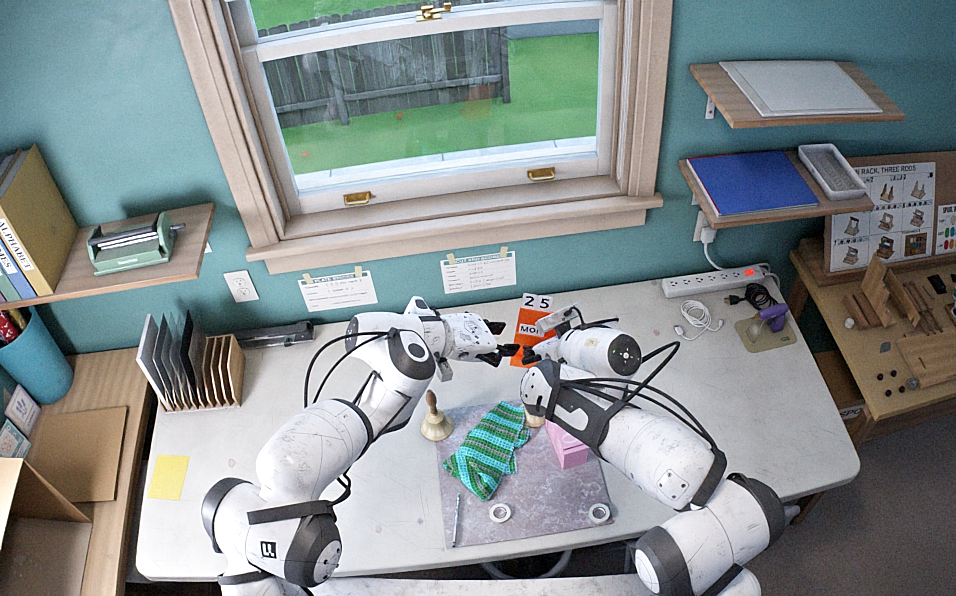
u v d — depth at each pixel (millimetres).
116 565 1414
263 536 832
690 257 1914
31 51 1198
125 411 1727
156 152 1454
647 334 1802
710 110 1539
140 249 1418
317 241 1683
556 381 1054
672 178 1690
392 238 1685
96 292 1414
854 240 1709
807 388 1623
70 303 1767
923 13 1339
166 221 1447
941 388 1489
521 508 1484
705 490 811
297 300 1867
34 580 1365
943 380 1492
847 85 1352
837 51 1428
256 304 1860
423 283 1873
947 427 2224
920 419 2047
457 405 1698
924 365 1537
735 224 1483
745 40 1402
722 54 1428
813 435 1525
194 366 1625
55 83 1270
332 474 911
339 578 1467
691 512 816
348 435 943
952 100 1547
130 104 1350
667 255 1897
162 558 1431
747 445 1533
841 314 1705
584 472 1533
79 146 1402
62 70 1251
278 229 1674
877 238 1712
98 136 1393
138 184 1511
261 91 1465
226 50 1307
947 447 2163
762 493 806
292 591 903
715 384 1667
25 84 1252
